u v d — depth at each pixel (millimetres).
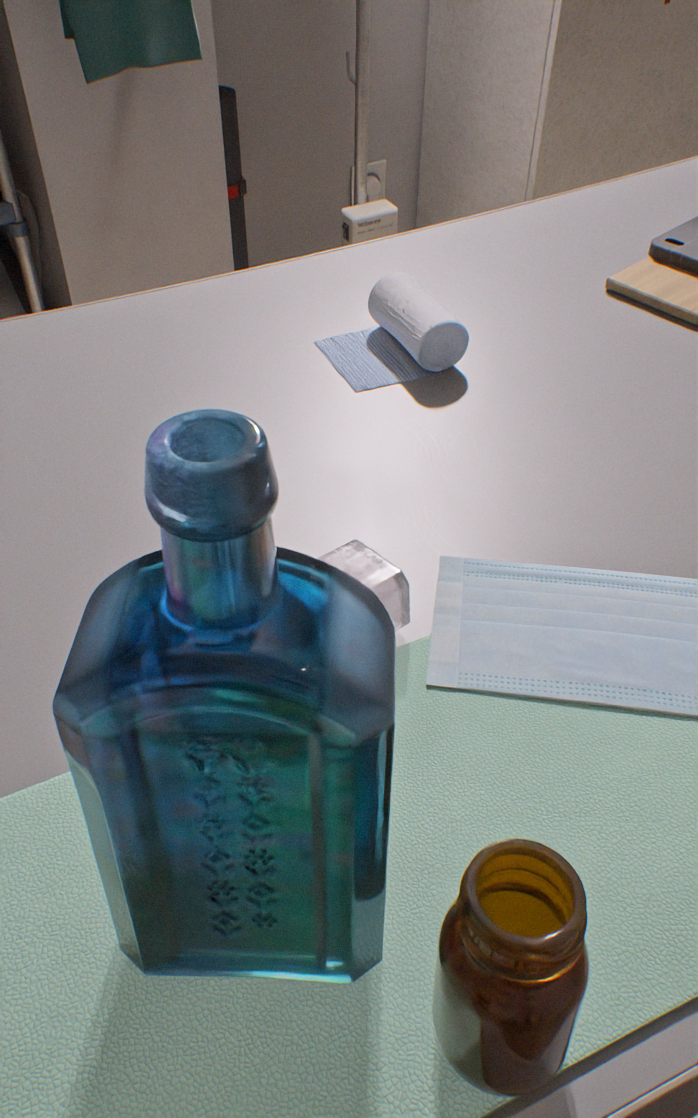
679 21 1824
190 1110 349
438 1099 350
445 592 531
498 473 616
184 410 670
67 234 1733
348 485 609
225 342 736
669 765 451
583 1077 358
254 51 1935
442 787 442
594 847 420
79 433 651
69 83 1602
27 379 698
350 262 829
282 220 2161
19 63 1558
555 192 1918
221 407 673
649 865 414
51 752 462
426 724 468
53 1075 358
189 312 769
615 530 575
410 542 569
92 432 651
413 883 408
